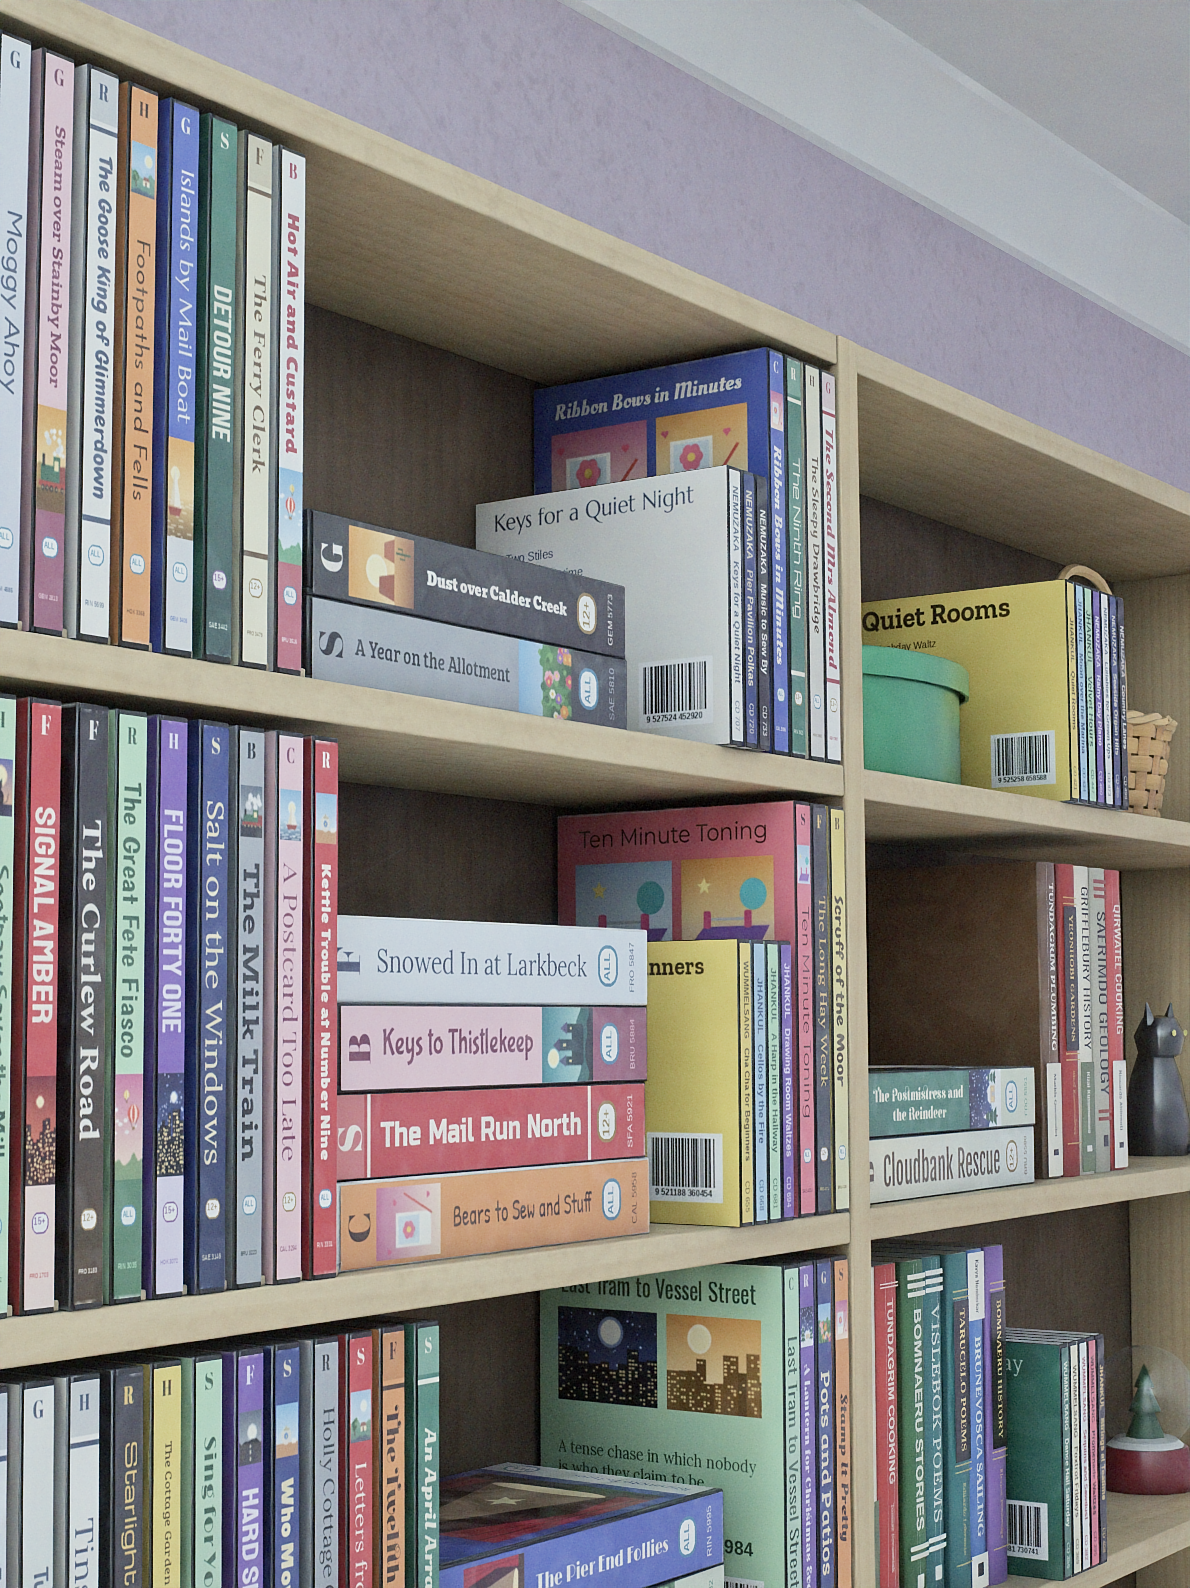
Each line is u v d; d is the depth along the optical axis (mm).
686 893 1173
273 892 856
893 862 1506
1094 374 1815
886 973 1455
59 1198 772
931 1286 1272
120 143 820
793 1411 1109
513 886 1194
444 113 1195
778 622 1143
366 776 1074
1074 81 1603
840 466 1198
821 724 1169
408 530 1145
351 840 1099
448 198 959
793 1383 1111
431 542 954
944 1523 1274
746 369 1157
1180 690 1768
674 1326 1140
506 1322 1169
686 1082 1097
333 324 1110
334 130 905
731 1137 1081
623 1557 1016
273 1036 851
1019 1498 1335
